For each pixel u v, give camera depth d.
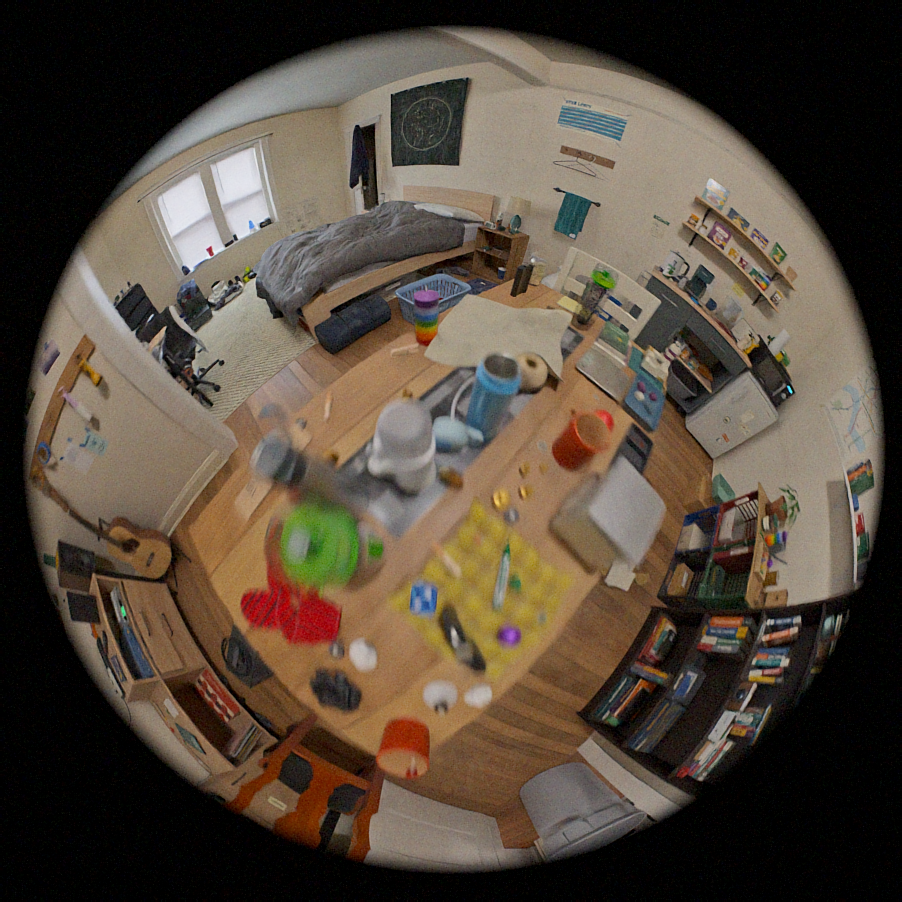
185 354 0.967
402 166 1.591
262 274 1.338
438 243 1.628
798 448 0.460
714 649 0.380
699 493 1.124
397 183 1.866
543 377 0.523
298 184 1.643
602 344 0.656
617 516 0.299
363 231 1.384
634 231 1.074
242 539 0.372
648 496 0.315
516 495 0.465
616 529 0.291
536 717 0.694
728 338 0.826
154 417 0.582
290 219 2.080
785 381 0.544
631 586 1.026
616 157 0.585
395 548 0.407
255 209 1.544
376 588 0.373
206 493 1.048
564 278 0.777
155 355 0.585
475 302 0.725
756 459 0.901
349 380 0.553
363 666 0.282
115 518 0.374
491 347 0.614
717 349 0.957
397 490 0.450
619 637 0.895
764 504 0.563
